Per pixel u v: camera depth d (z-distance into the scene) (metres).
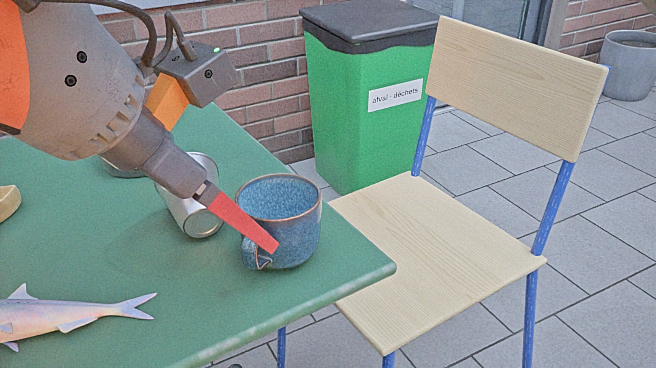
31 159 0.838
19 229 0.690
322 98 1.952
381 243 1.087
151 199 0.742
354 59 1.695
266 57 2.000
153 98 0.474
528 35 2.780
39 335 0.543
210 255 0.642
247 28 1.914
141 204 0.732
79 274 0.617
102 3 0.354
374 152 1.926
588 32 2.807
